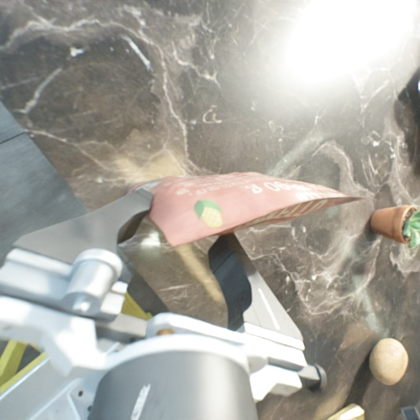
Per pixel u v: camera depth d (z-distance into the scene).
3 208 0.819
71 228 0.101
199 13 0.289
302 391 0.460
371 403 0.593
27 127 0.225
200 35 0.293
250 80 0.333
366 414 0.587
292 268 0.411
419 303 0.661
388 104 0.493
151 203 0.157
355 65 0.432
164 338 0.077
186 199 0.137
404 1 0.481
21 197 0.839
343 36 0.410
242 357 0.087
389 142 0.509
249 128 0.340
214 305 0.344
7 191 0.820
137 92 0.266
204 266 0.330
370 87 0.459
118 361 0.076
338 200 0.158
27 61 0.220
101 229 0.110
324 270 0.452
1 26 0.209
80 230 0.103
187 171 0.303
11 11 0.211
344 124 0.435
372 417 0.603
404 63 0.504
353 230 0.482
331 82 0.408
